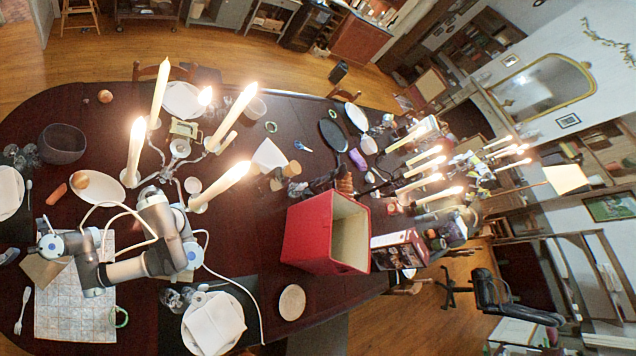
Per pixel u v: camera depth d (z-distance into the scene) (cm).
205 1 245.5
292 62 235.1
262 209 85.3
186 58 231.9
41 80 224.8
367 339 96.4
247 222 83.7
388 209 75.9
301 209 73.3
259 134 100.7
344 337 75.7
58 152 83.0
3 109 211.5
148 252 45.9
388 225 73.1
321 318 62.2
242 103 38.9
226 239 81.6
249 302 70.3
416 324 84.3
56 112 110.2
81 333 70.1
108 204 88.1
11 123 109.1
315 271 66.8
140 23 264.8
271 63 231.7
